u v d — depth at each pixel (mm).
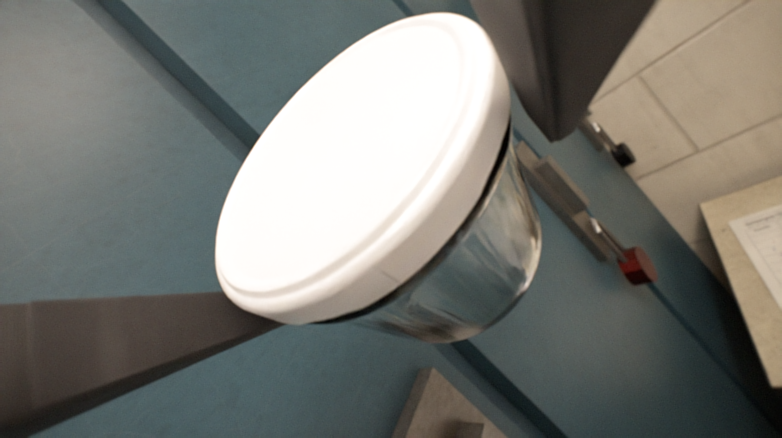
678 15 536
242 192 93
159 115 174
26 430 51
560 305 315
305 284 53
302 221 64
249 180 95
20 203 127
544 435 256
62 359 52
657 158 666
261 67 231
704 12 520
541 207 385
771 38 504
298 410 150
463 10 543
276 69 238
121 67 174
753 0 490
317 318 58
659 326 428
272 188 82
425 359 201
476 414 191
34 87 147
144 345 62
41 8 164
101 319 59
